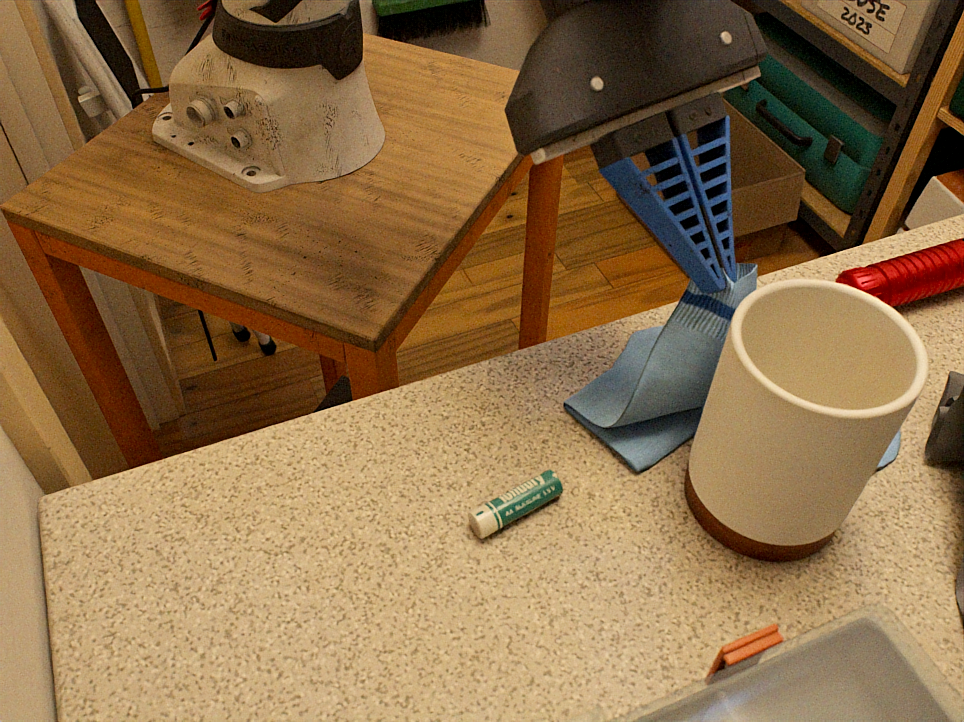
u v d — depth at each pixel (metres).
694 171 0.389
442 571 0.411
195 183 0.782
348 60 0.737
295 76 0.723
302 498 0.438
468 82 0.907
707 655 0.385
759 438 0.360
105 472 1.095
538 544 0.422
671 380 0.429
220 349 1.736
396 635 0.390
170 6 1.844
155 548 0.418
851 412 0.332
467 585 0.407
